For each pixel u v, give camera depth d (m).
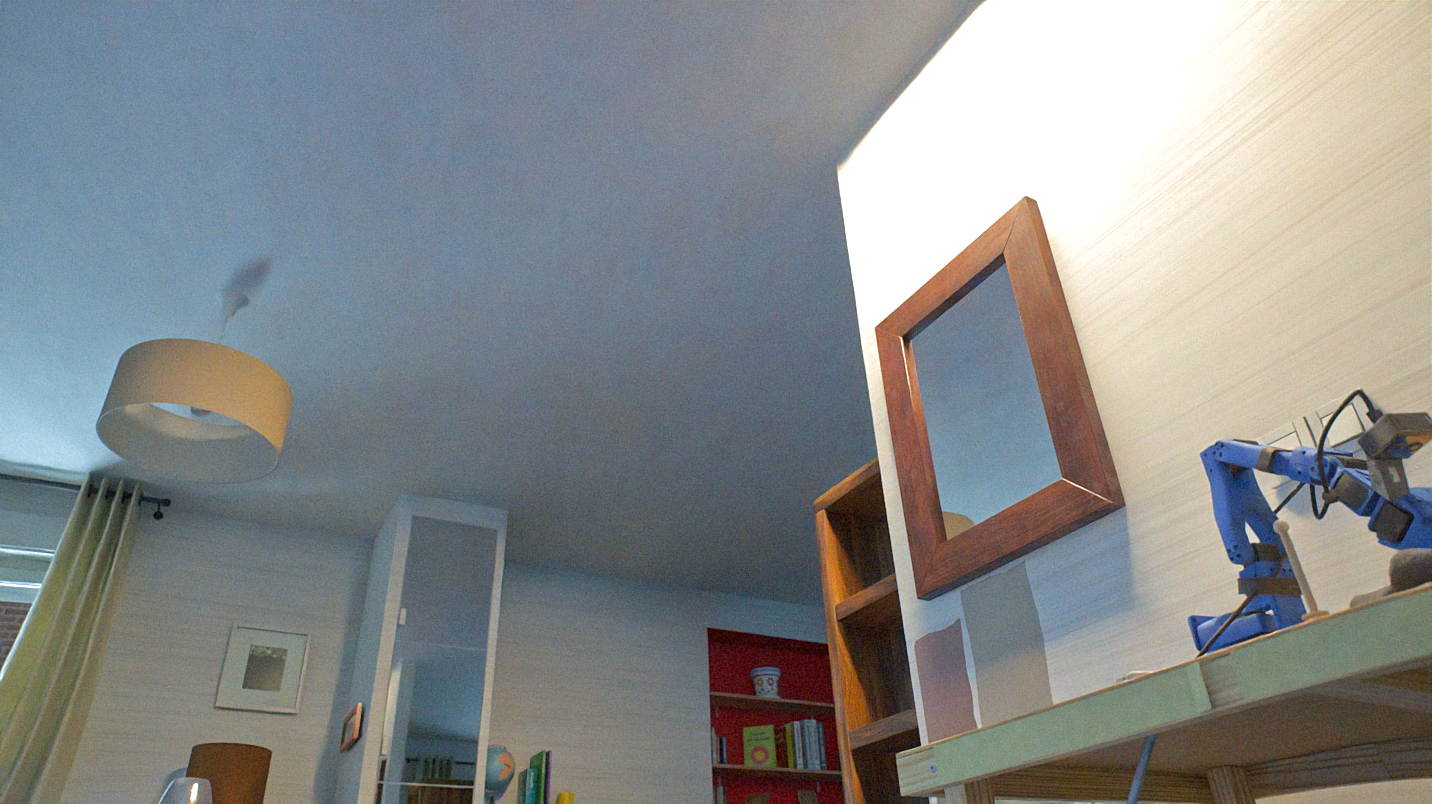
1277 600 0.945
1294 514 1.282
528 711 4.802
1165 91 1.654
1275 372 1.354
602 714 4.993
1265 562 0.963
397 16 2.219
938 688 1.823
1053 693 1.578
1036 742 0.872
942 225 2.150
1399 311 1.219
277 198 2.713
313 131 2.507
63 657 3.704
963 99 2.189
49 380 3.457
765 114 2.527
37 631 3.781
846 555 2.517
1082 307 1.717
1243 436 1.377
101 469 4.060
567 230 2.884
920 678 1.874
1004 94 2.058
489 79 2.390
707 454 4.184
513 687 4.822
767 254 3.021
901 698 2.379
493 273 3.045
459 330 3.304
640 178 2.709
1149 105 1.681
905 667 2.434
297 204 2.738
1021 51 2.039
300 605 4.491
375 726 3.819
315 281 3.041
